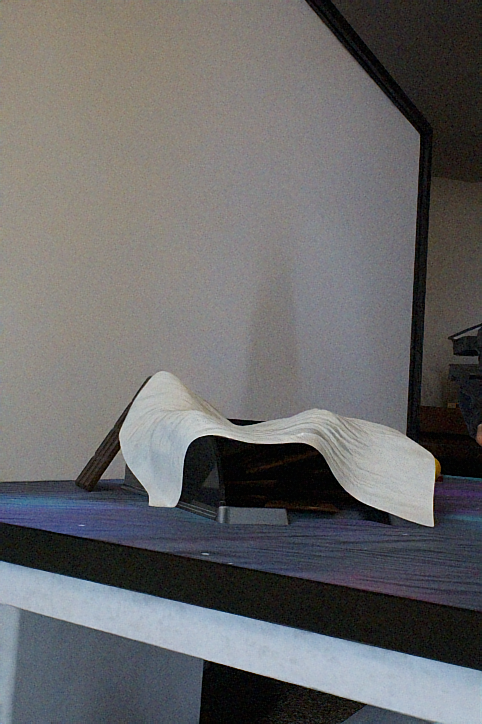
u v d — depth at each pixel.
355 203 1.837
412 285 2.200
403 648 0.396
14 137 0.929
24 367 0.945
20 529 0.562
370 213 1.919
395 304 2.080
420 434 3.892
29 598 0.562
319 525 0.697
